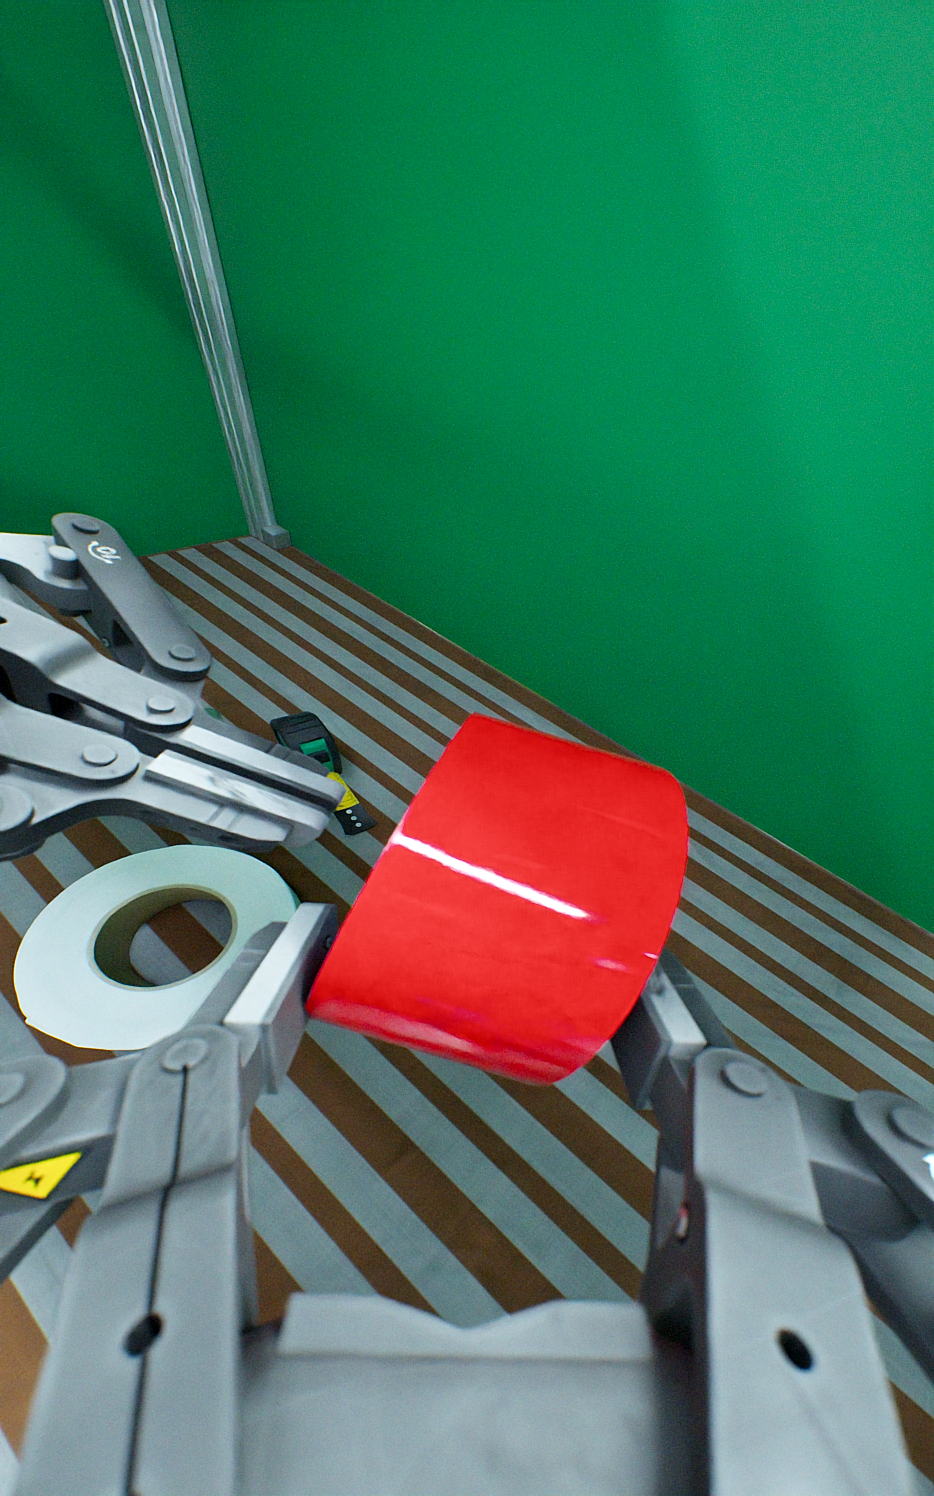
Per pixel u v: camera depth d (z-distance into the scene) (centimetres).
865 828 41.3
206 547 65.9
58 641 8.9
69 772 8.3
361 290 37.1
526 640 52.0
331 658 55.7
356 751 47.7
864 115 19.1
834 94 19.2
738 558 33.1
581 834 8.5
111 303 43.1
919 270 20.7
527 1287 26.2
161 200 39.8
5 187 35.2
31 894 34.8
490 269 30.7
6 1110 5.4
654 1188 6.7
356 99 29.1
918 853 39.7
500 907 7.8
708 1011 8.3
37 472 49.1
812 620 32.8
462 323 34.0
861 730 35.8
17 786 7.8
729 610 35.9
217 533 66.4
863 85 18.7
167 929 34.8
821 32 18.5
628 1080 8.2
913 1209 5.3
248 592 61.1
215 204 40.0
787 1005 38.2
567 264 28.1
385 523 53.6
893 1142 5.8
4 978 31.4
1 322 40.0
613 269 27.0
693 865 45.3
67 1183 5.8
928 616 28.7
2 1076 5.7
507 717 54.0
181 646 10.6
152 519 59.6
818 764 40.0
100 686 9.4
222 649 53.8
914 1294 5.6
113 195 38.5
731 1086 6.3
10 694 10.1
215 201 39.8
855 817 41.2
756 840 48.3
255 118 33.5
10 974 31.6
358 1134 29.2
